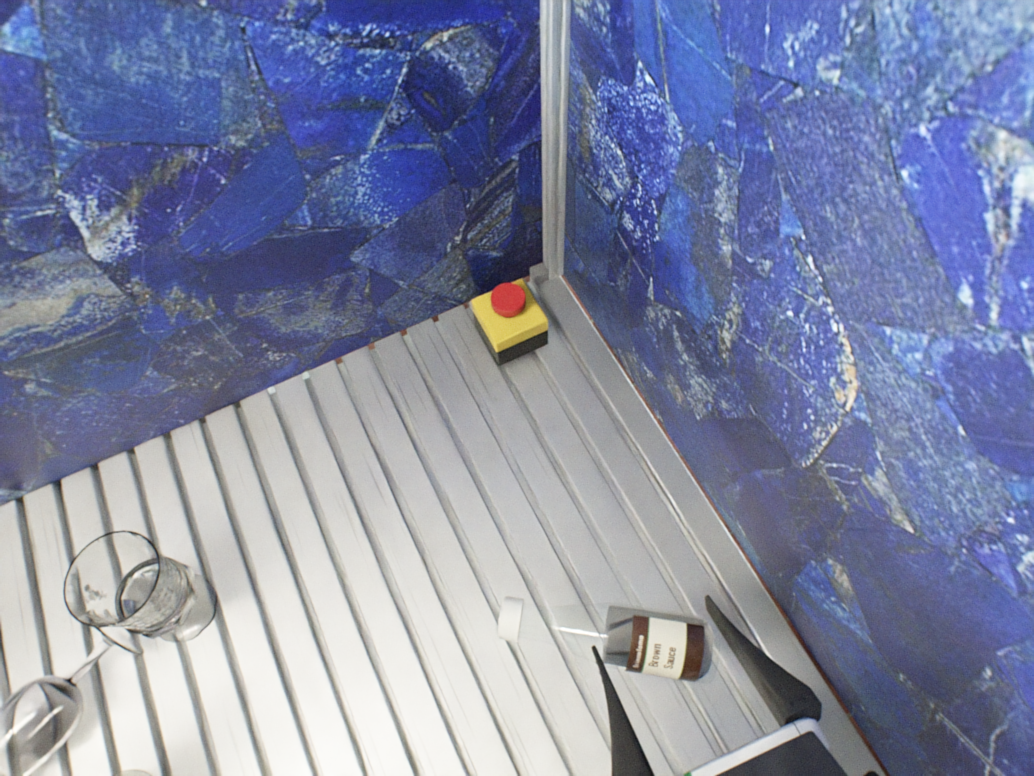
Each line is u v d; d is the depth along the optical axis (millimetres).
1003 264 311
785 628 698
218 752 660
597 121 624
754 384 567
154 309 656
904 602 499
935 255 344
